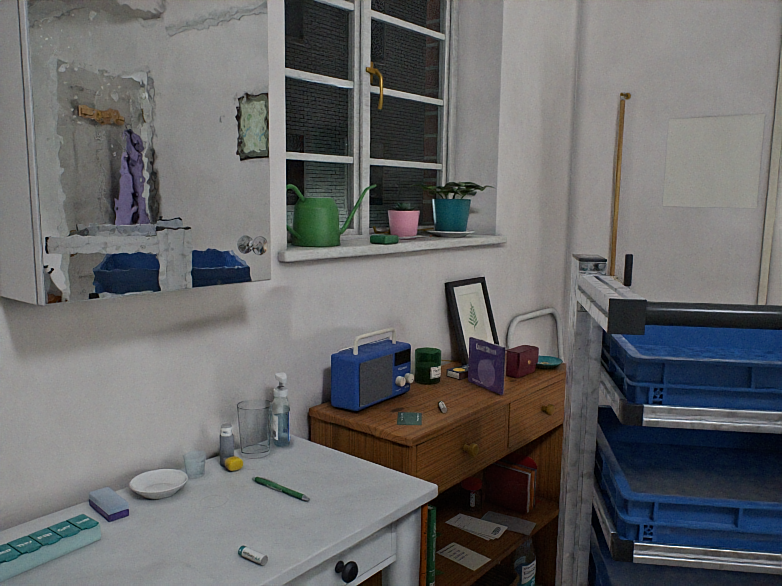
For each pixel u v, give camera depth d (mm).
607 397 947
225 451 1312
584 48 2494
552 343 2600
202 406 1361
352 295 1677
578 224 2580
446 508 2016
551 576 2107
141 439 1261
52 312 1109
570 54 2468
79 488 1176
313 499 1184
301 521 1103
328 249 1556
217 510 1138
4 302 1050
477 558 1738
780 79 2095
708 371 842
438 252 1946
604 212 2510
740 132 2194
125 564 968
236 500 1176
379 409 1561
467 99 2199
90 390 1174
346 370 1522
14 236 984
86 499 1188
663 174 2362
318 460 1358
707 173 2270
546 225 2459
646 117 2378
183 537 1047
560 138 2474
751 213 2199
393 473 1300
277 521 1102
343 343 1670
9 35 925
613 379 985
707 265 2301
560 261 2580
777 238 2159
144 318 1240
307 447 1427
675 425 837
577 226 2583
